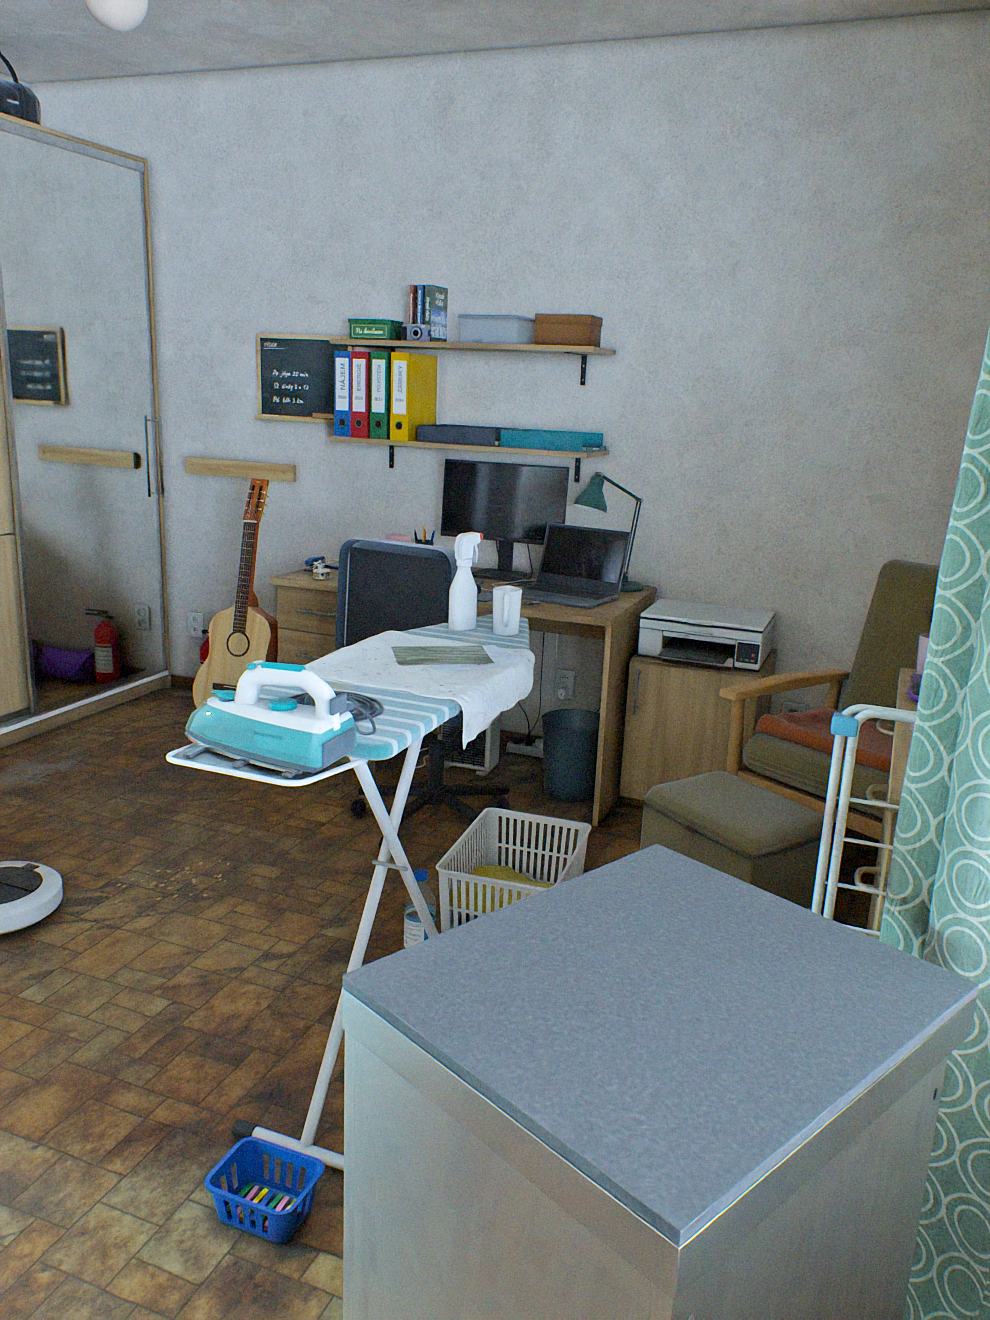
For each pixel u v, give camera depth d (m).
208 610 4.769
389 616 3.137
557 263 3.819
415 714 1.804
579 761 3.714
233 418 4.485
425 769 4.027
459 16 3.405
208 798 3.666
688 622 3.511
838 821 1.657
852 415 3.564
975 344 3.380
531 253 3.846
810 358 3.573
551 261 3.825
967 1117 1.307
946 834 1.278
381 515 4.326
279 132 4.106
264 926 2.835
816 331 3.546
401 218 4.001
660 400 3.793
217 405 4.500
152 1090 2.175
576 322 3.611
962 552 1.326
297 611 3.790
